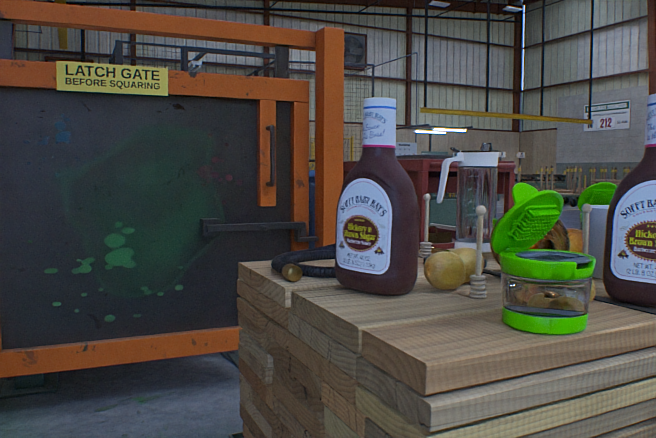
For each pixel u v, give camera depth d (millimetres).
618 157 17763
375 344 504
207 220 1908
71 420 1841
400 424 466
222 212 1981
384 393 490
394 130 676
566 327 502
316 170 2055
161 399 2035
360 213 670
